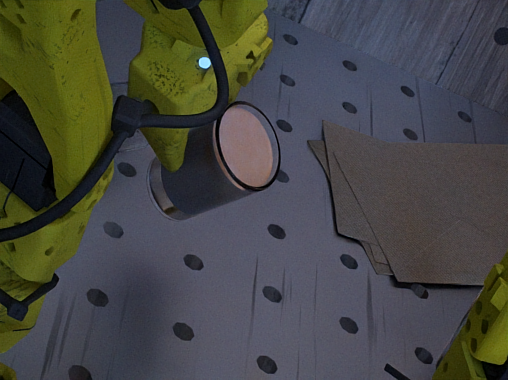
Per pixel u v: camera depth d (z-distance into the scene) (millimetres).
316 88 928
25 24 398
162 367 663
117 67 842
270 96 894
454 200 885
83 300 674
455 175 909
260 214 791
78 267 690
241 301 725
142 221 740
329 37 991
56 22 390
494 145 971
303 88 920
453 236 852
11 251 500
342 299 765
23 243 494
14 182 490
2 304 504
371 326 758
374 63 991
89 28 413
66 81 414
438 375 556
